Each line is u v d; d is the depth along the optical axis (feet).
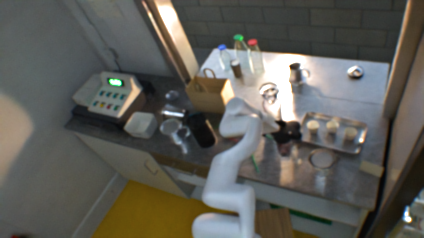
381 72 5.406
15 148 5.793
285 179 4.462
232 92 5.604
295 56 6.252
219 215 2.918
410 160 2.505
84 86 6.363
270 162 4.720
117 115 5.741
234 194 2.711
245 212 2.676
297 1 9.032
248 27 10.664
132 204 8.289
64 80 6.512
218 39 11.760
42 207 6.551
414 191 2.691
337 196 4.095
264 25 10.308
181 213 7.770
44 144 6.353
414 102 2.952
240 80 6.152
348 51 9.783
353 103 5.094
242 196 2.688
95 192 7.914
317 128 4.768
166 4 5.285
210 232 2.807
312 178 4.368
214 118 5.623
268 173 4.598
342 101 5.180
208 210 7.655
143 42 6.126
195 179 6.755
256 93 5.800
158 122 5.896
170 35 5.581
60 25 6.167
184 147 5.328
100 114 5.983
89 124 6.343
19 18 5.400
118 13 5.649
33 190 6.290
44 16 5.819
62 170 6.875
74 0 5.756
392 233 3.240
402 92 4.192
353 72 5.412
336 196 4.098
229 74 6.355
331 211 5.316
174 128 5.208
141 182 8.183
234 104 3.370
